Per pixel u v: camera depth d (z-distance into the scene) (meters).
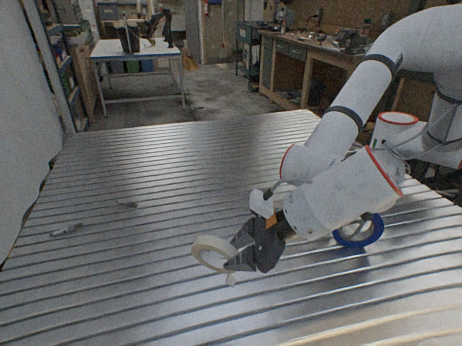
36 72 1.212
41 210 0.976
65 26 4.288
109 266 0.763
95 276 0.738
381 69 0.619
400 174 1.053
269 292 0.700
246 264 0.471
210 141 1.399
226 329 0.616
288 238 0.466
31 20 1.227
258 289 0.695
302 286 0.701
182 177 1.123
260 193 0.463
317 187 0.420
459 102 0.704
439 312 0.650
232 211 0.941
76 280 0.730
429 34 0.619
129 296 0.687
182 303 0.668
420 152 0.960
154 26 4.373
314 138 0.563
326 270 0.740
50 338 0.614
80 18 5.014
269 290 0.696
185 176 1.137
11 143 0.909
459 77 0.641
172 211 0.958
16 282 0.732
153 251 0.812
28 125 1.059
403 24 0.651
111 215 0.937
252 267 0.473
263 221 0.505
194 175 1.144
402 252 0.789
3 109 0.909
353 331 0.611
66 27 4.296
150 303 0.676
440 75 0.673
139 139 1.435
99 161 1.241
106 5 5.617
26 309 0.670
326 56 3.000
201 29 6.529
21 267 0.781
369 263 0.759
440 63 0.630
